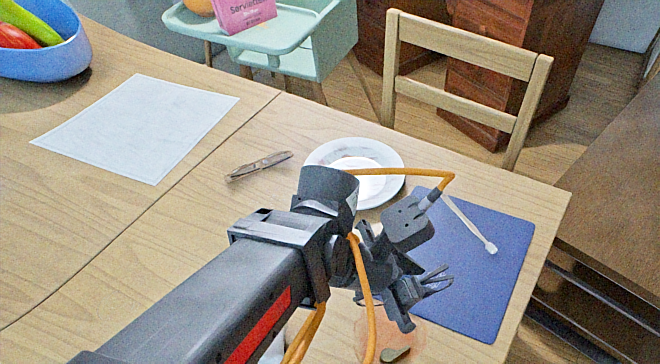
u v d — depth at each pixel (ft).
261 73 7.442
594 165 4.227
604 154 4.325
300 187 1.294
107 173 2.583
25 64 2.779
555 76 6.223
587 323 4.289
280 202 2.492
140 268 2.207
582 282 3.929
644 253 3.633
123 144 2.728
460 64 5.990
